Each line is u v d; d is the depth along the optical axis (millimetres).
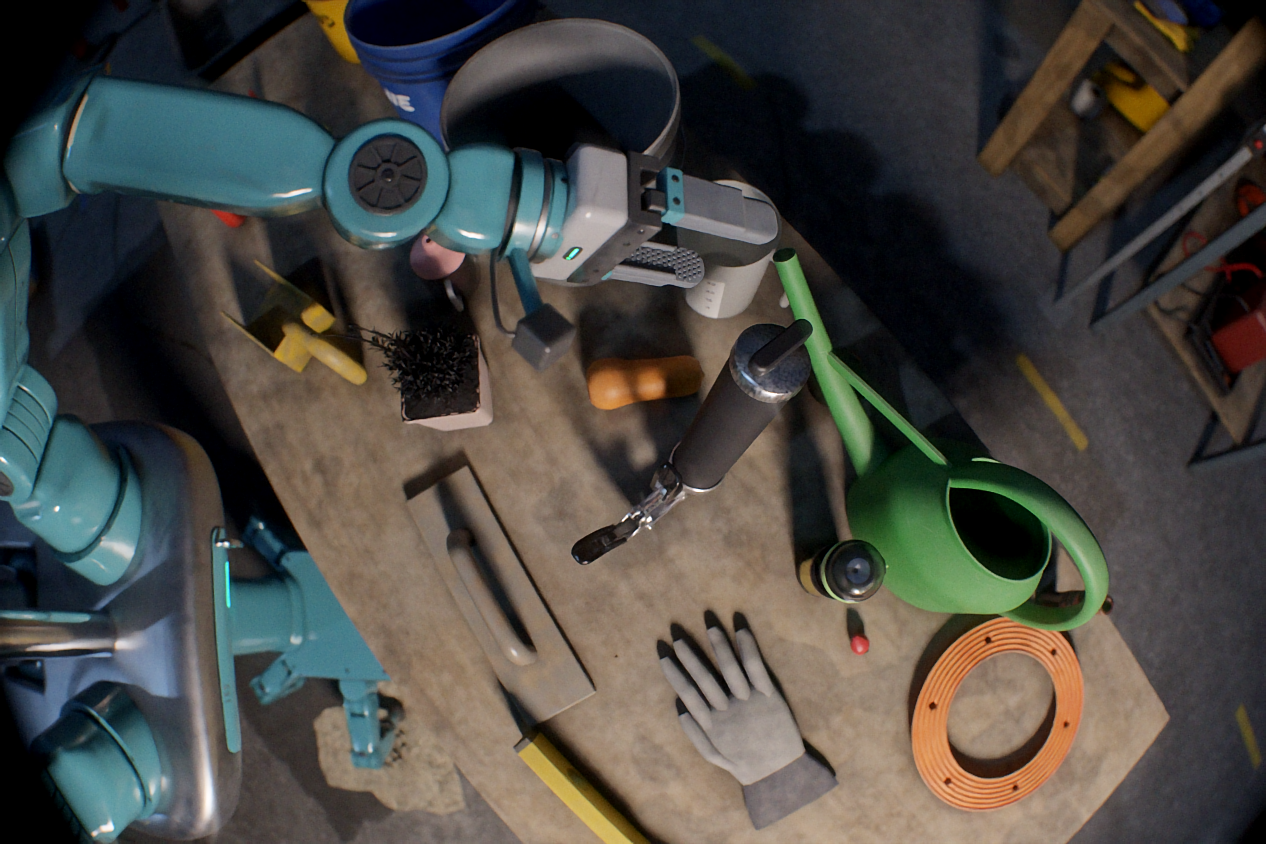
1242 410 1358
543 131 773
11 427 337
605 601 700
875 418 751
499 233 323
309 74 874
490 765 654
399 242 317
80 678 457
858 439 638
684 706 675
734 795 652
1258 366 1392
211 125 232
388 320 770
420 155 285
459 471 715
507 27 650
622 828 607
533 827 638
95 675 460
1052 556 715
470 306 775
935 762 640
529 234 331
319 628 1182
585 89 713
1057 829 632
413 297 777
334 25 772
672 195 343
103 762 376
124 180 216
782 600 703
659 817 645
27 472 355
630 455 737
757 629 696
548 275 397
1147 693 671
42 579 480
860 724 671
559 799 647
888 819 643
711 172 823
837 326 776
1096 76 1662
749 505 726
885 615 700
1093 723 665
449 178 306
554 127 775
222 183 243
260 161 251
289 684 1193
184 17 1311
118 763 393
